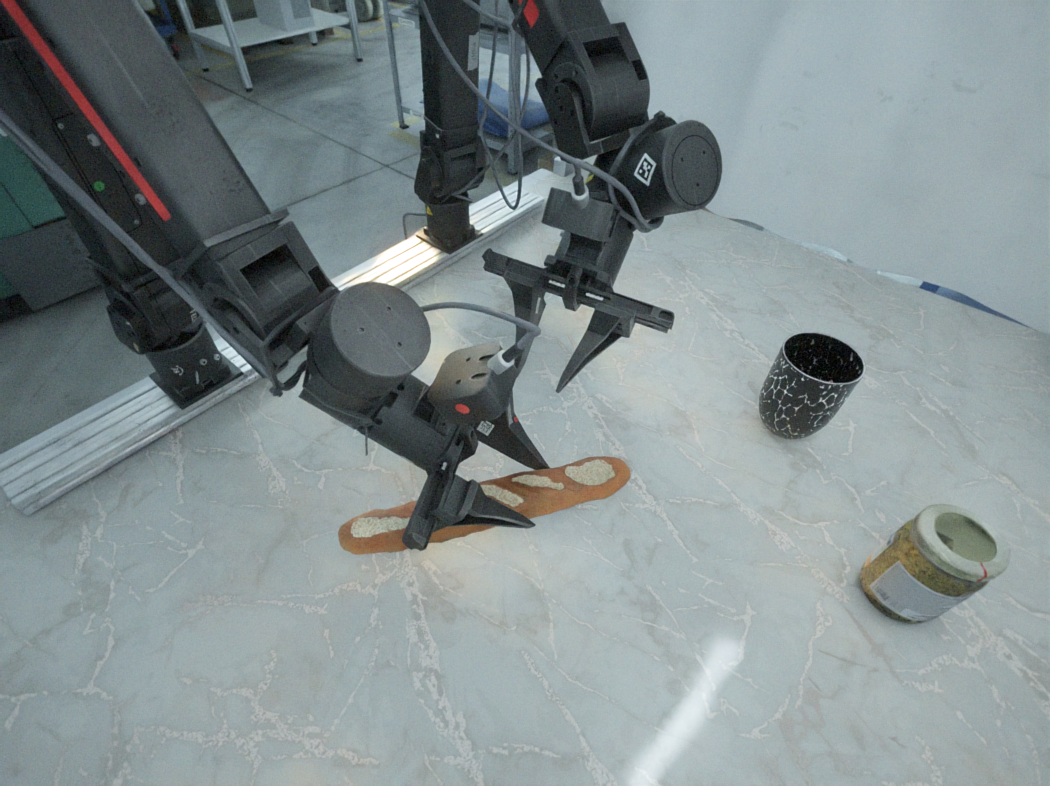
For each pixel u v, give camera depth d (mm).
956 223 691
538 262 773
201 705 383
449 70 572
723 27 742
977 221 678
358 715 380
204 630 418
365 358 305
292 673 398
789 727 378
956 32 593
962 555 365
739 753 367
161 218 328
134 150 294
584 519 489
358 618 426
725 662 407
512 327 673
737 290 732
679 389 603
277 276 349
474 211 830
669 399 592
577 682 396
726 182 834
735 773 360
